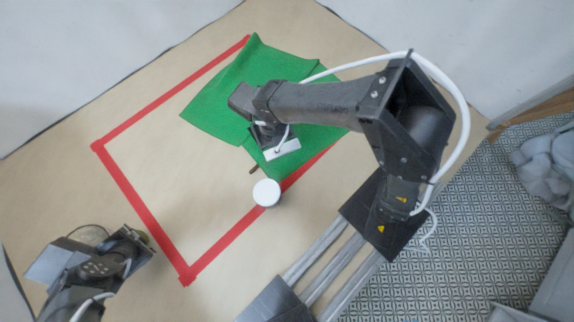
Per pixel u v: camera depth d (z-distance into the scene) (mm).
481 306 1228
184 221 615
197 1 785
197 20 834
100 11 616
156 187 649
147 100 755
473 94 698
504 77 603
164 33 781
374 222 560
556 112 782
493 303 1205
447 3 580
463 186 1460
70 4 567
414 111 247
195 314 538
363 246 584
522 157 1430
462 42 621
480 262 1303
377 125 203
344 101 240
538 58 523
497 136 1491
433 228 516
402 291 1260
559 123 1605
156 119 729
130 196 641
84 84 710
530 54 530
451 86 204
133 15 682
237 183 649
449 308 1228
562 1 439
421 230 1370
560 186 1313
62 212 629
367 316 1222
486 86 653
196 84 774
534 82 555
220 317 535
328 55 808
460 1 558
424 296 1249
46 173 671
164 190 646
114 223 616
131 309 544
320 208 620
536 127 1597
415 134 230
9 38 531
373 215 566
